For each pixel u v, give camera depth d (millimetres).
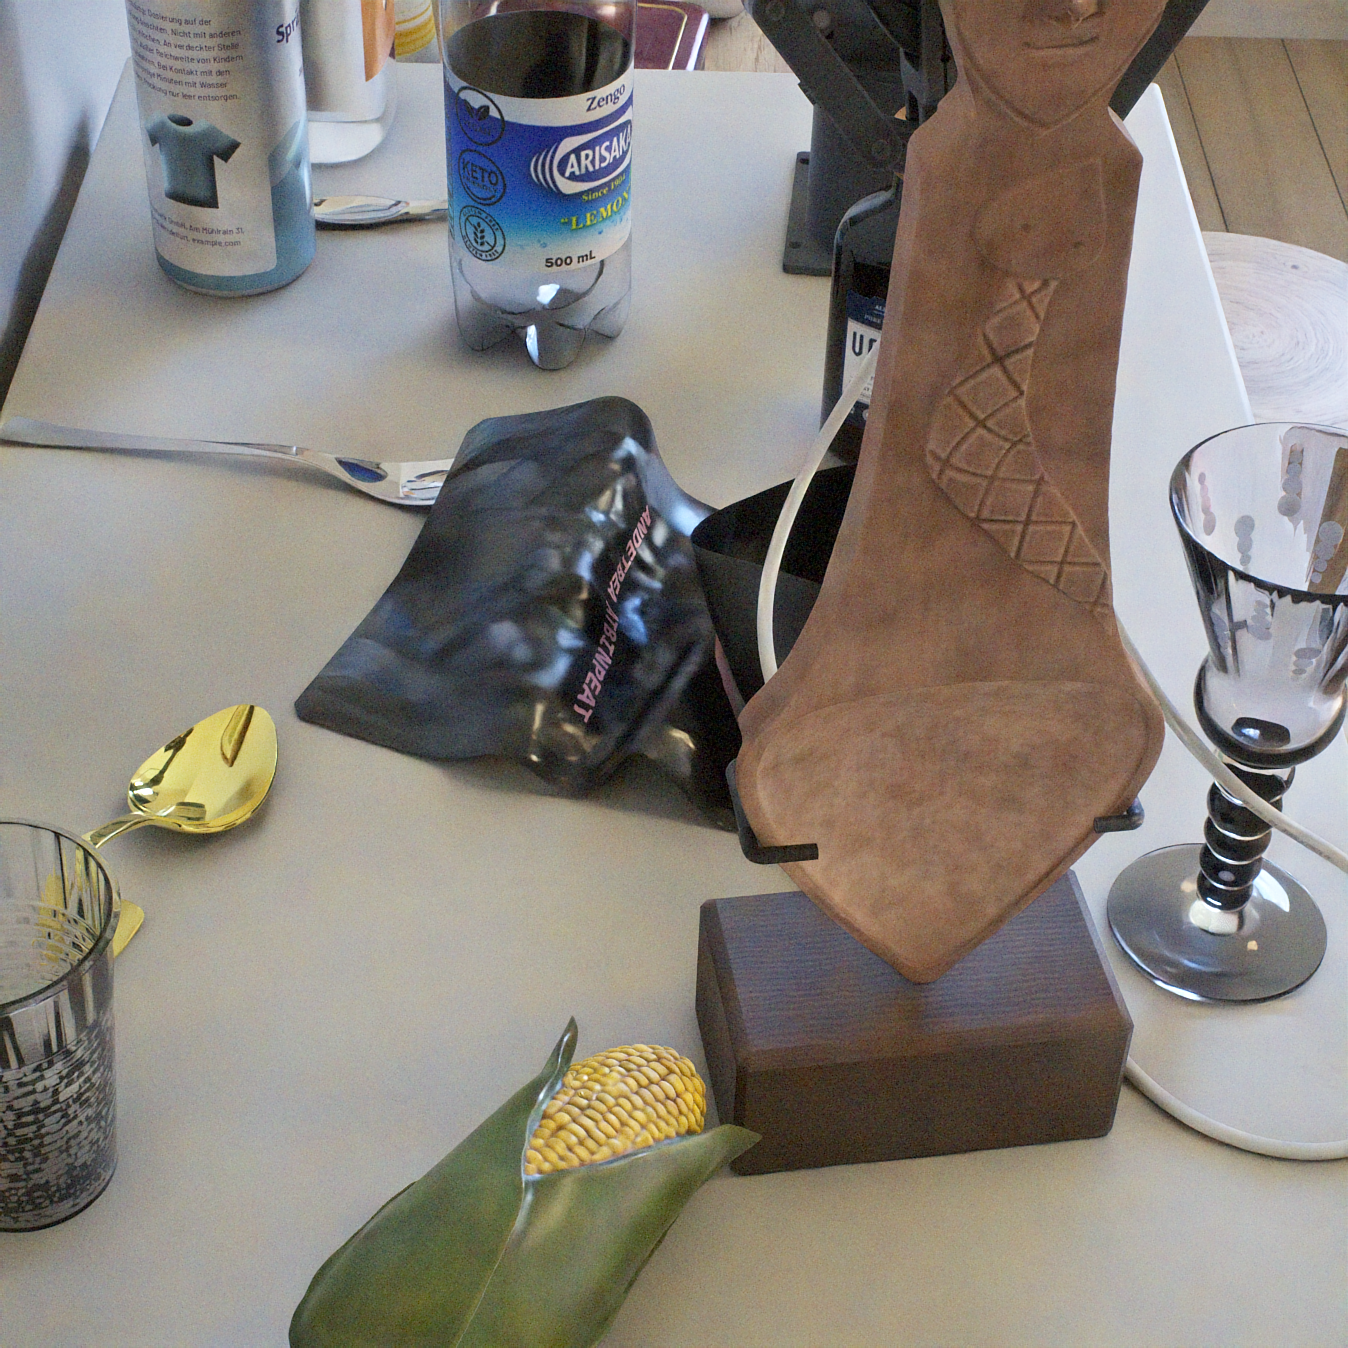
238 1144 706
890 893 681
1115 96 690
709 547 832
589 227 956
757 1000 687
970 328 553
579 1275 622
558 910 777
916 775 666
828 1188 700
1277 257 2008
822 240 1062
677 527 909
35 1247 679
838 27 999
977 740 662
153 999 745
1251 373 1884
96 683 850
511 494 879
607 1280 632
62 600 882
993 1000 689
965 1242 687
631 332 1018
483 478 895
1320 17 3273
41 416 964
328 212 1078
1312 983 762
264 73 972
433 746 825
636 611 875
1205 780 828
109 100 1227
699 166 1119
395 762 825
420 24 1551
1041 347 559
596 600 848
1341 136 3100
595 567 855
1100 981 695
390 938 766
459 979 754
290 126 997
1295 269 1995
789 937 705
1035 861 674
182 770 815
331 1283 613
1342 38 3292
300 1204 691
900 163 696
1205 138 3088
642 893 783
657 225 1081
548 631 832
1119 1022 687
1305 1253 688
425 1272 604
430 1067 729
